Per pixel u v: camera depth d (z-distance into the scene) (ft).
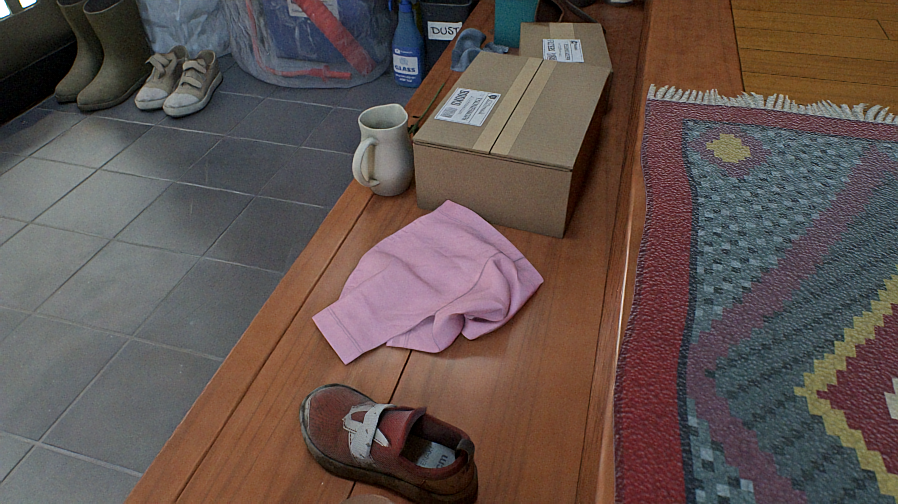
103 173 4.416
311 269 2.631
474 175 2.695
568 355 2.248
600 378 1.702
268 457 1.962
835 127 2.141
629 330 1.457
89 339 3.220
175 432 2.038
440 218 2.854
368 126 2.936
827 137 2.091
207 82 5.217
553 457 1.941
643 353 1.404
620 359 1.392
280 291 2.533
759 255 1.644
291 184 4.260
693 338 1.434
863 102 2.308
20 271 3.635
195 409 2.105
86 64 5.310
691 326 1.462
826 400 1.298
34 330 3.277
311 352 2.285
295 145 4.654
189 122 4.957
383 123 2.975
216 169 4.426
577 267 2.606
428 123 2.778
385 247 2.714
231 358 2.271
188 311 3.359
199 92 5.094
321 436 1.887
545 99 2.929
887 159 1.980
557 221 2.694
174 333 3.239
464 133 2.705
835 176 1.917
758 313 1.489
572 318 2.386
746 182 1.903
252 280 3.535
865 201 1.818
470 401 2.106
